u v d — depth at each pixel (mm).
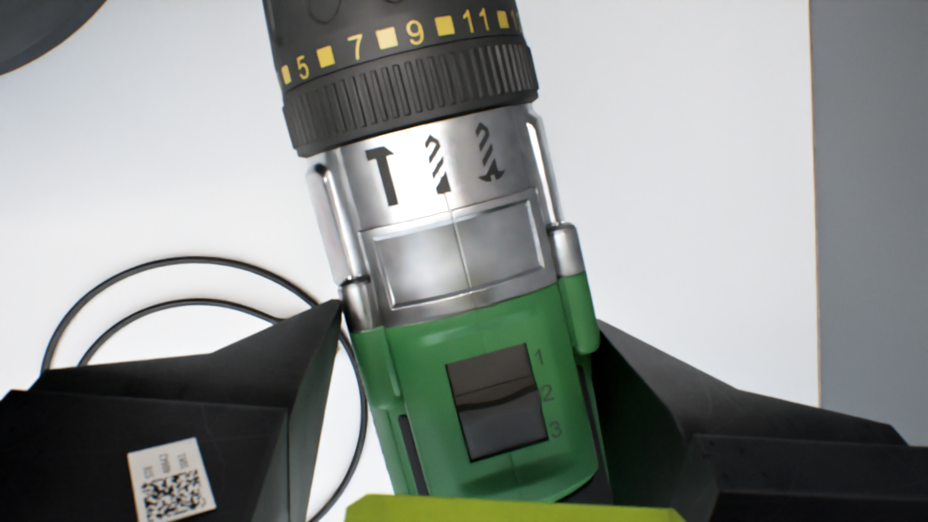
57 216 332
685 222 376
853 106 345
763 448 96
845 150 356
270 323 347
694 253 380
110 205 335
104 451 82
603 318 378
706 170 374
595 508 66
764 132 375
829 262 380
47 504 74
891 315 337
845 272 368
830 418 109
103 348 344
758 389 397
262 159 341
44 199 330
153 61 328
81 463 80
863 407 366
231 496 78
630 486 121
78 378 97
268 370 107
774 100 373
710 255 381
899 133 317
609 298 377
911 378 328
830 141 367
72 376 98
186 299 343
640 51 359
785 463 93
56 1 279
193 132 335
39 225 331
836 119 359
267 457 84
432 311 131
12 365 339
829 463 94
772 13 366
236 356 112
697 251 380
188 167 337
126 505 75
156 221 339
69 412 87
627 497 122
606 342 143
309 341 123
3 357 338
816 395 403
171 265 343
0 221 329
